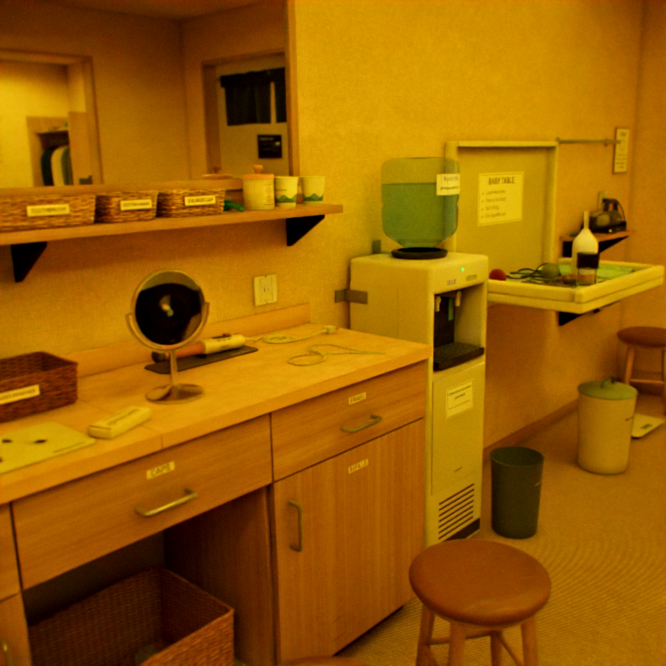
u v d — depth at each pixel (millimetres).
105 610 1744
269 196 1889
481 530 2584
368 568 1892
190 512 1435
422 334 2165
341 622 1842
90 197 1503
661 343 3585
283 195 1960
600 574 2298
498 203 2932
